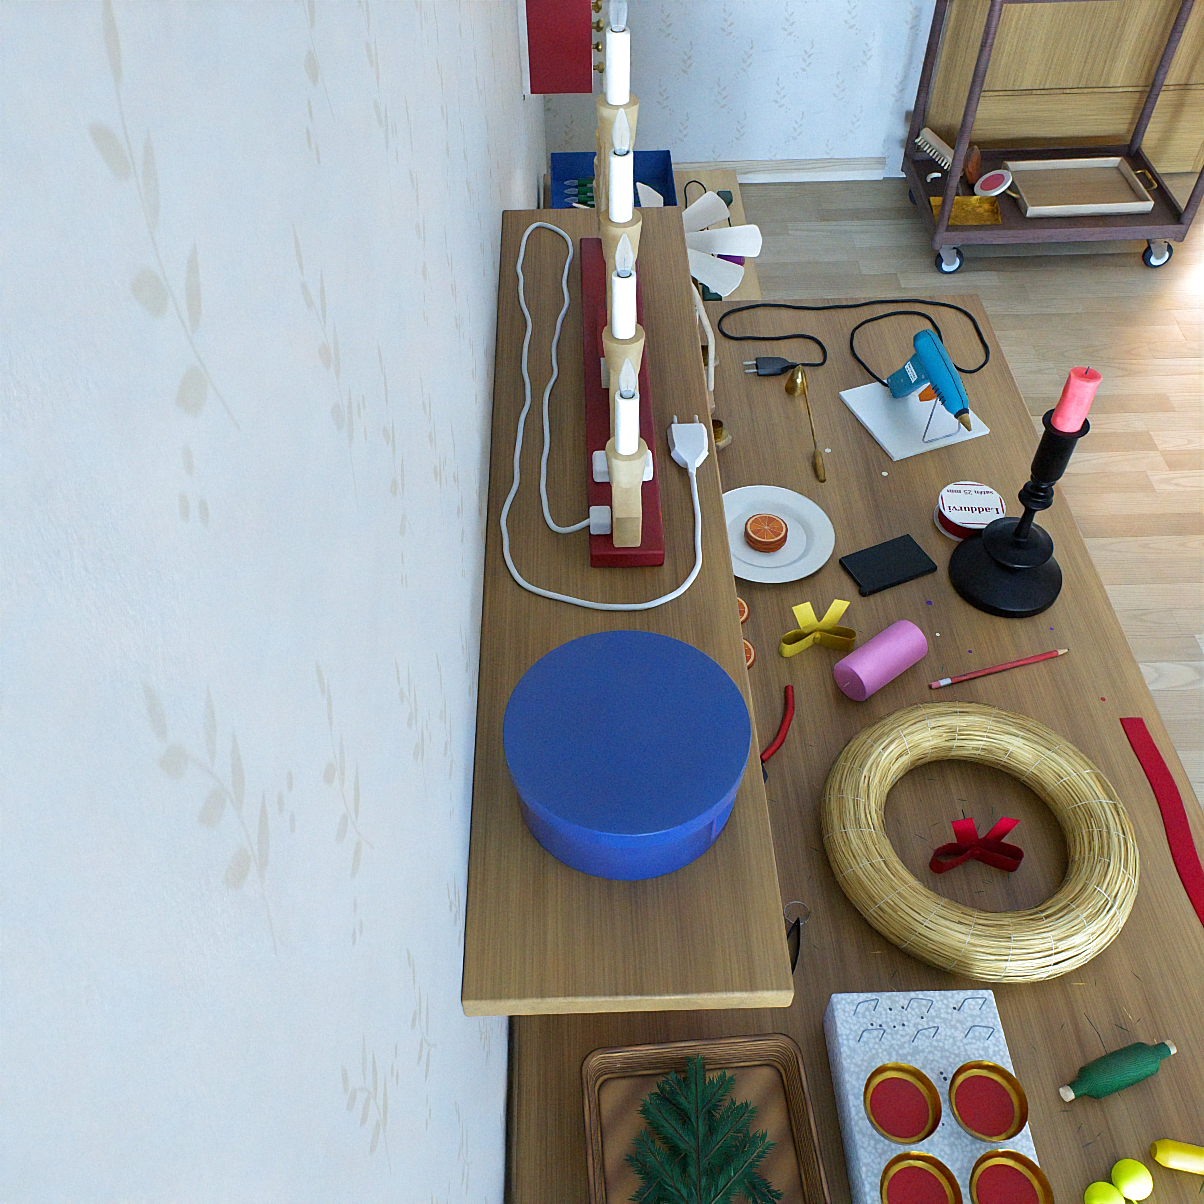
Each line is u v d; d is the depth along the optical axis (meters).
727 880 0.725
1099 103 3.304
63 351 0.178
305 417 0.331
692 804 0.683
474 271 0.896
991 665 1.292
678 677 0.747
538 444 1.003
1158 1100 0.983
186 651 0.228
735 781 0.694
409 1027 0.489
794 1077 0.964
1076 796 1.118
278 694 0.294
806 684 1.276
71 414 0.180
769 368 1.632
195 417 0.237
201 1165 0.230
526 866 0.732
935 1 3.120
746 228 1.415
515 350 1.093
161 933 0.211
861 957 1.066
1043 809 1.169
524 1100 0.984
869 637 1.320
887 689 1.271
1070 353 2.912
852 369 1.651
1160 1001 1.039
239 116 0.275
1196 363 2.879
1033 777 1.154
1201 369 2.863
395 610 0.479
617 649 0.762
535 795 0.688
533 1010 0.684
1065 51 3.202
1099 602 1.354
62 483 0.176
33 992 0.163
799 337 1.703
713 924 0.706
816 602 1.356
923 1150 0.901
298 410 0.323
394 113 0.515
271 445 0.294
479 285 0.938
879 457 1.525
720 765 0.701
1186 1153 0.935
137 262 0.209
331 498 0.362
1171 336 2.954
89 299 0.188
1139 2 3.113
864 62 3.236
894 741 1.155
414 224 0.568
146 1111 0.203
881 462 1.519
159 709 0.213
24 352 0.165
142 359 0.209
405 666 0.501
